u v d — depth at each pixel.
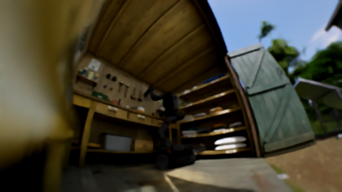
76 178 0.452
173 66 2.363
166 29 1.528
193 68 2.480
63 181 0.345
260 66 1.191
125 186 0.537
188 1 1.103
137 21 1.325
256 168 0.602
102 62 1.805
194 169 1.020
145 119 1.673
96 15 0.878
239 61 1.447
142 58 2.040
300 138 0.575
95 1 0.117
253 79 1.200
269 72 1.074
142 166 1.222
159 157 1.174
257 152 0.905
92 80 1.417
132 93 2.245
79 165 0.697
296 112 0.700
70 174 0.475
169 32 1.586
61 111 0.155
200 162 1.382
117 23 1.278
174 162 1.213
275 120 0.854
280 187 0.238
